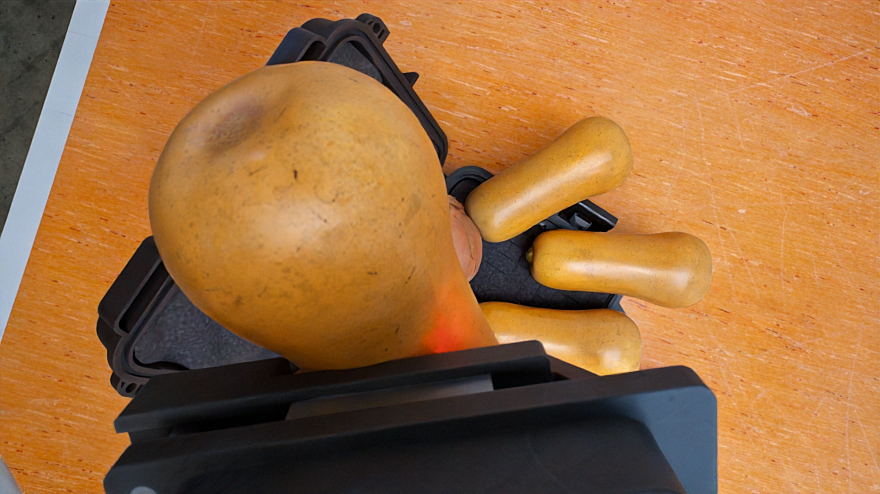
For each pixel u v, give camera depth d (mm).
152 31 552
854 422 553
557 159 430
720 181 562
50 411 528
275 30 556
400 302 111
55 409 528
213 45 553
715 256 558
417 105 412
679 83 567
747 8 574
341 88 106
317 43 326
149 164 544
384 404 112
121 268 538
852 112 571
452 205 423
